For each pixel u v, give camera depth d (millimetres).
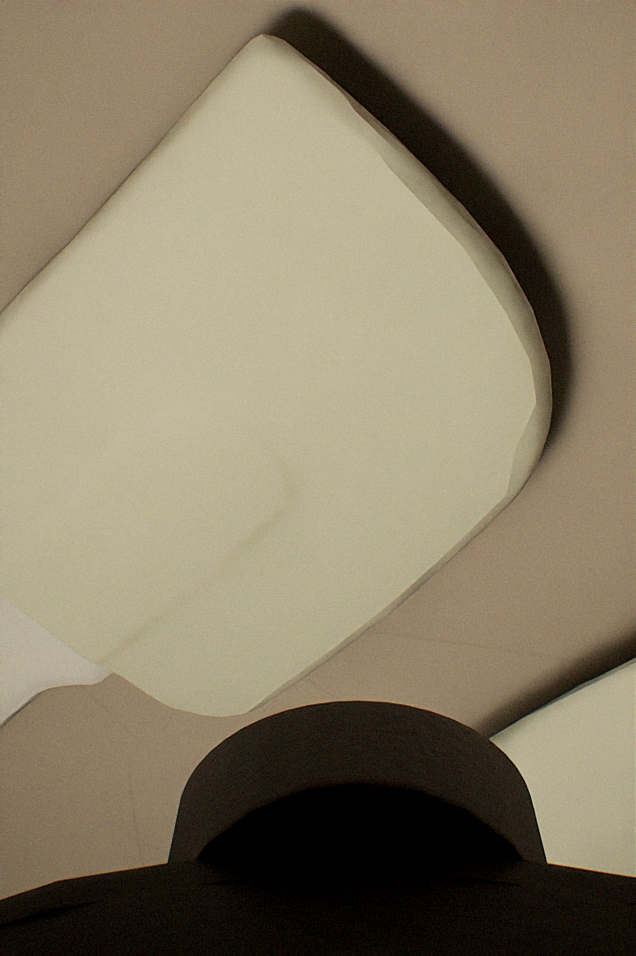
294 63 226
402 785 62
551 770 272
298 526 264
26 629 297
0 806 344
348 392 248
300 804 62
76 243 253
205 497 264
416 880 60
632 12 214
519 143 229
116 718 318
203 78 239
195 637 285
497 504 254
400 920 57
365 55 229
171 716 313
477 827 62
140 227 246
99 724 321
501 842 62
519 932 57
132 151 249
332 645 280
